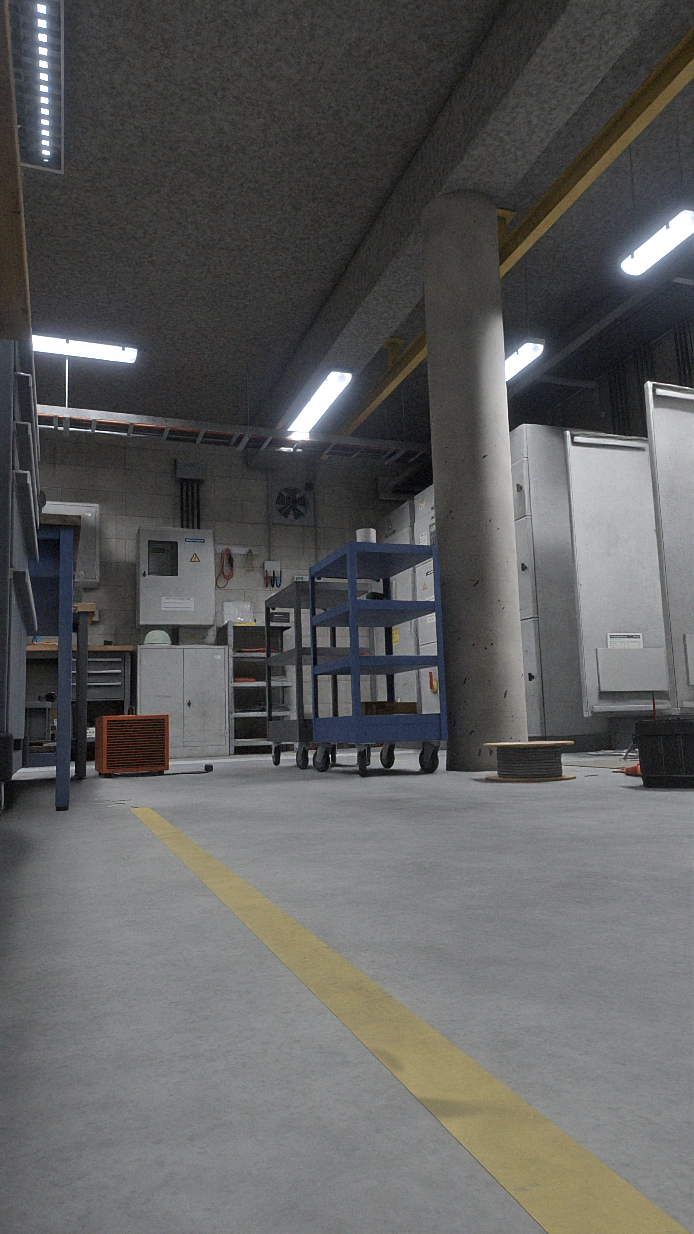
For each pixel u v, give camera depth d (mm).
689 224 3379
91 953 726
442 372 3456
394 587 6653
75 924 840
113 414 5555
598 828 1435
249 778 3217
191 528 6852
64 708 2145
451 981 612
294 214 4189
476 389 3390
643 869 1039
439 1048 488
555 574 4818
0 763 1156
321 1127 398
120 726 3677
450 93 3439
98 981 644
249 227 4284
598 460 4272
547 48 2811
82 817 1926
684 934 727
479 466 3345
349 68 3294
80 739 3607
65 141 3646
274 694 6899
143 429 5767
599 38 2781
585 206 4213
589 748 4730
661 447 3645
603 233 4450
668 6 3081
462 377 3403
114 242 4382
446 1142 381
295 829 1551
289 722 3882
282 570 7078
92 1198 347
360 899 908
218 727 6117
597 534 4206
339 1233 317
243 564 6964
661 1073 448
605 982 601
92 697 5882
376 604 3133
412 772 3255
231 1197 343
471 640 3260
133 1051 501
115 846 1407
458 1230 317
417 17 3076
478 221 3501
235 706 6770
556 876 1007
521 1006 555
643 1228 315
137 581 6522
